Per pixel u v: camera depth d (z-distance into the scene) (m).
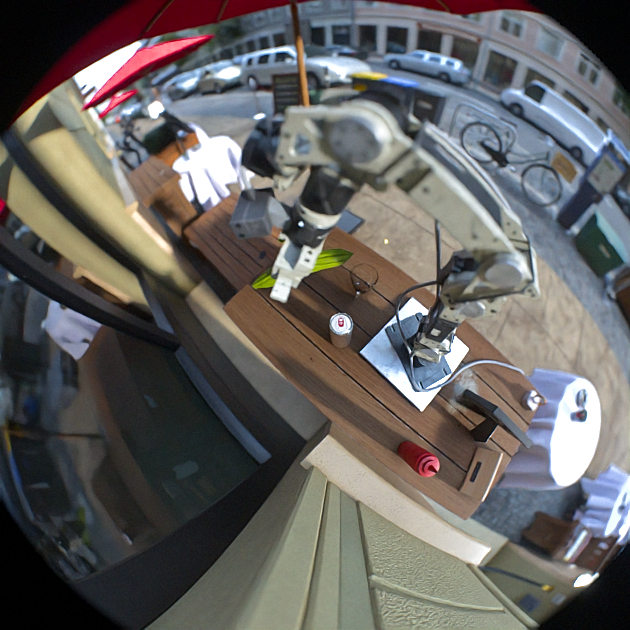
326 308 0.679
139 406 1.205
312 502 0.274
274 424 1.134
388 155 0.135
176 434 1.142
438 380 0.558
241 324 0.675
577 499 0.717
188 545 0.183
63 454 0.582
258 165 0.193
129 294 1.251
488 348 0.604
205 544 0.210
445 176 0.128
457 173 0.141
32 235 0.441
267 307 0.691
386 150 0.127
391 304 0.676
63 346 1.009
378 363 0.596
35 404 0.549
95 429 1.088
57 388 0.893
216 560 0.192
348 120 0.112
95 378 1.281
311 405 1.433
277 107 2.786
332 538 0.208
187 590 0.095
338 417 0.566
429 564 0.222
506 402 0.539
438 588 0.140
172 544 0.162
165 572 0.102
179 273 1.569
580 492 0.734
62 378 1.017
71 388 1.077
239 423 0.820
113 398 1.221
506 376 0.566
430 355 0.468
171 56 1.212
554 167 1.385
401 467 0.504
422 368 0.573
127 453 1.063
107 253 0.875
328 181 0.182
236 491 0.425
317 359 0.626
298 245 0.284
